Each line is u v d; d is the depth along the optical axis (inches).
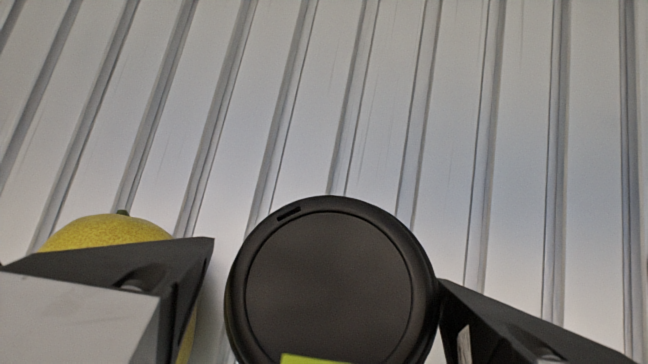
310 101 11.04
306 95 11.10
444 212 10.00
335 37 11.59
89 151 10.93
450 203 10.06
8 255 10.22
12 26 12.64
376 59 11.32
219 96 11.47
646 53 10.97
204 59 11.59
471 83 10.97
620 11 11.94
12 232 10.39
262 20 11.87
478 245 10.21
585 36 11.21
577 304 9.25
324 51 11.47
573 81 10.84
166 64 11.79
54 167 10.85
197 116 11.08
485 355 4.53
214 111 11.30
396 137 10.63
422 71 11.68
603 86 10.76
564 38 11.49
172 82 11.42
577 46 11.13
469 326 4.99
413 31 11.52
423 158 10.42
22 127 11.51
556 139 10.91
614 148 10.26
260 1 12.07
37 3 12.44
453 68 11.12
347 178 10.40
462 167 10.31
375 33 11.56
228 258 9.93
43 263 3.84
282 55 11.50
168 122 11.07
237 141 10.81
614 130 10.39
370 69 11.24
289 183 10.41
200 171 11.01
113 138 11.01
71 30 12.10
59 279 3.56
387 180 10.30
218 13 12.02
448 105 10.81
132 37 11.92
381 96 10.98
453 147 10.47
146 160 10.79
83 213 10.44
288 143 10.72
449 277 9.56
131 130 11.05
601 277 9.39
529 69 11.00
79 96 11.44
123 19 12.33
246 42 11.69
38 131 11.18
